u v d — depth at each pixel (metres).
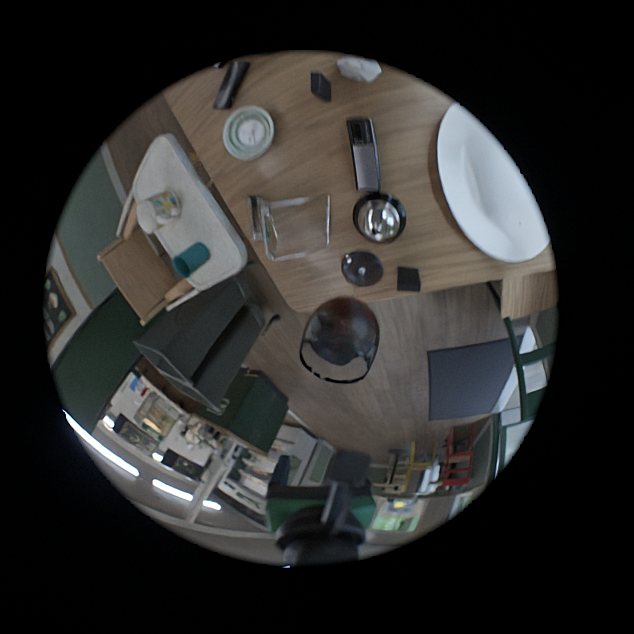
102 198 1.190
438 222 0.258
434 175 0.215
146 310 0.693
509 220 0.183
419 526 2.181
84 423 0.898
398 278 0.306
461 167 0.181
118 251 0.603
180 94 0.204
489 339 1.082
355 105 0.187
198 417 2.224
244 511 2.859
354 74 0.135
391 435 2.649
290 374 2.322
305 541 0.061
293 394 2.678
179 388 1.357
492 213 0.196
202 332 1.094
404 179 0.240
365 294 0.398
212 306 1.173
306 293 0.451
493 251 0.222
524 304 0.461
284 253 0.405
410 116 0.169
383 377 1.768
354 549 0.051
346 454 0.089
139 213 0.365
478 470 1.381
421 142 0.191
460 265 0.282
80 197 0.936
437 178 0.216
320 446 3.744
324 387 2.249
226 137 0.258
